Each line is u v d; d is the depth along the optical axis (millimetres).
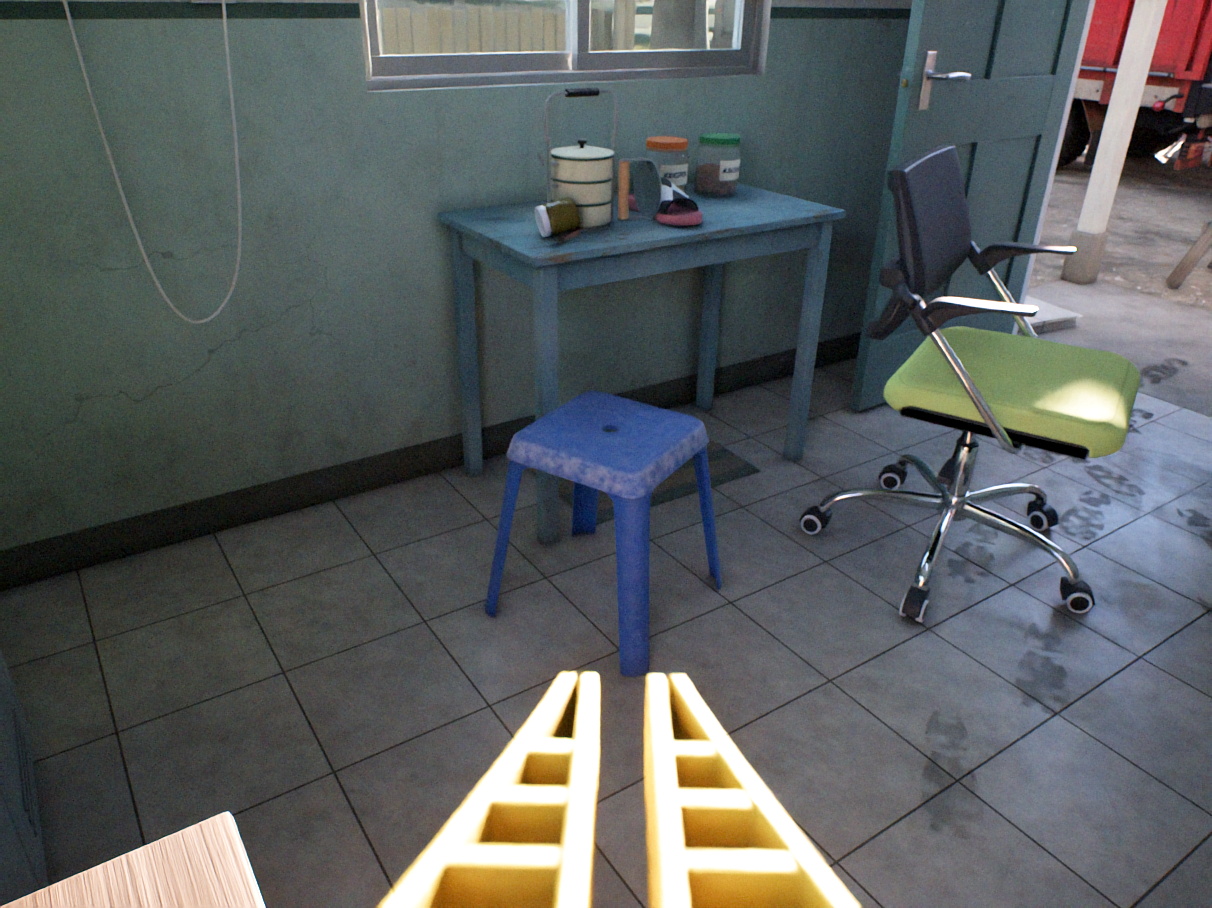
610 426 1839
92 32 1686
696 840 71
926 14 2383
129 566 2077
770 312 3008
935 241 1882
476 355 2345
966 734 1651
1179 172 7139
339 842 1419
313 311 2134
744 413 2893
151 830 1432
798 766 1576
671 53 2449
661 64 2445
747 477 2512
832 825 1465
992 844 1437
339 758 1574
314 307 2131
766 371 3111
